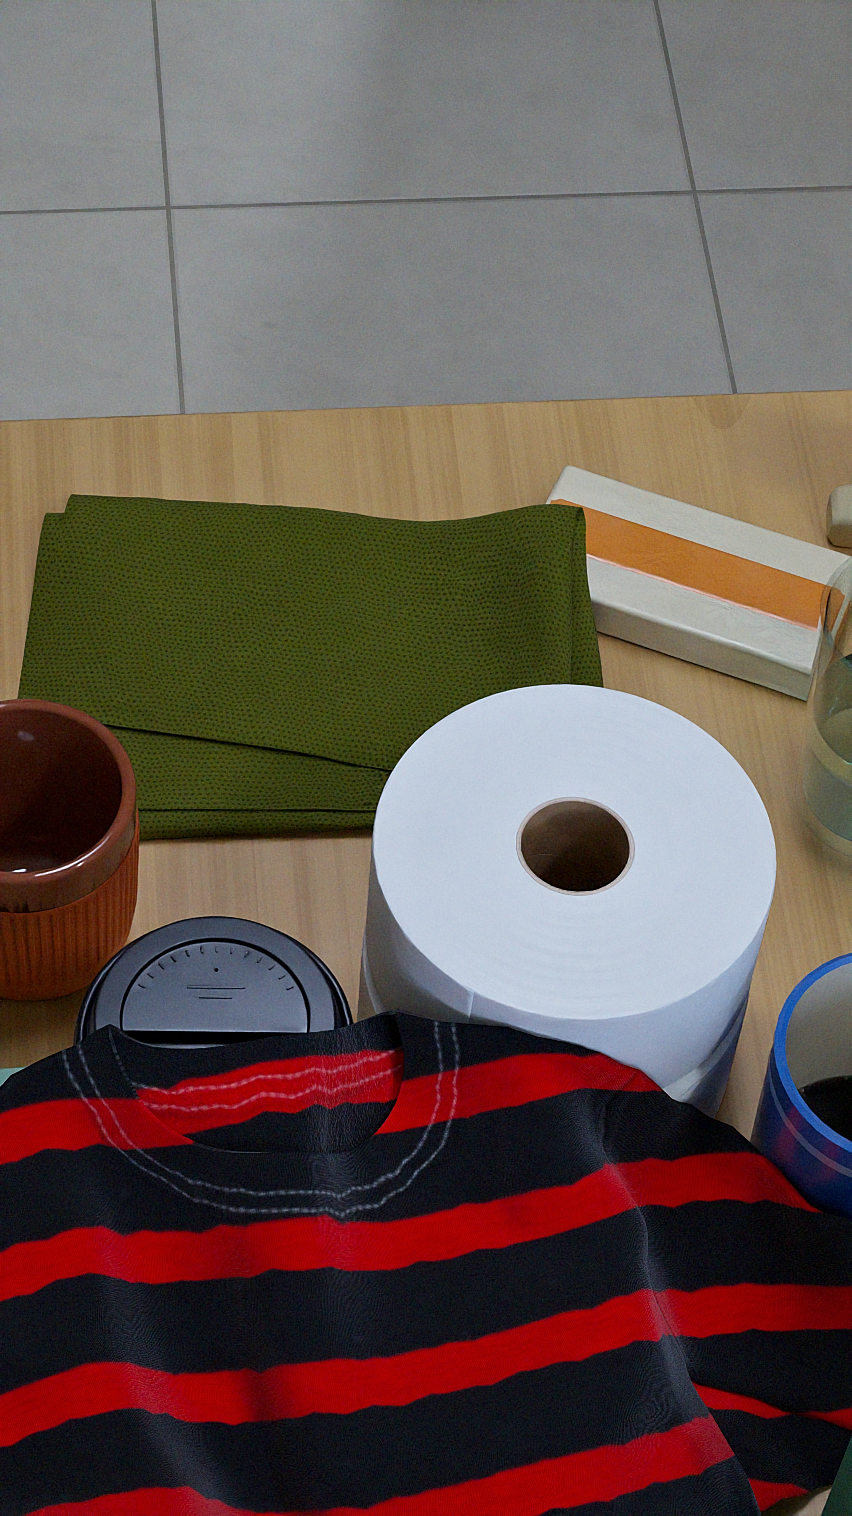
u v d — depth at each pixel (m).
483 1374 1.016
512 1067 1.042
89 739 1.127
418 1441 1.001
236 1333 1.023
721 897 1.062
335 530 1.278
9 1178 1.028
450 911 1.053
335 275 2.395
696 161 2.485
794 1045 1.099
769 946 1.191
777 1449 1.067
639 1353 1.025
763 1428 1.073
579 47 2.553
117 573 1.264
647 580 1.263
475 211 2.441
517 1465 0.999
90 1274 1.010
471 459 1.321
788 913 1.200
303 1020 1.051
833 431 1.341
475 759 1.089
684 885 1.064
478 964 1.042
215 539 1.274
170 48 2.527
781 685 1.255
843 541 1.299
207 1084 1.021
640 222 2.444
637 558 1.268
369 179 2.455
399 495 1.308
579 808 1.085
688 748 1.096
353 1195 1.039
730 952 1.050
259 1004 1.054
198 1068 1.021
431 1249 1.042
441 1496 0.995
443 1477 0.996
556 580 1.242
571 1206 1.043
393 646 1.252
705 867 1.069
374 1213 1.042
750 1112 1.150
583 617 1.247
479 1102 1.051
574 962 1.044
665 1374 1.031
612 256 2.422
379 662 1.247
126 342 2.345
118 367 2.330
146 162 2.452
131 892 1.138
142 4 2.554
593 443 1.330
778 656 1.245
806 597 1.262
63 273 2.381
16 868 1.185
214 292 2.378
